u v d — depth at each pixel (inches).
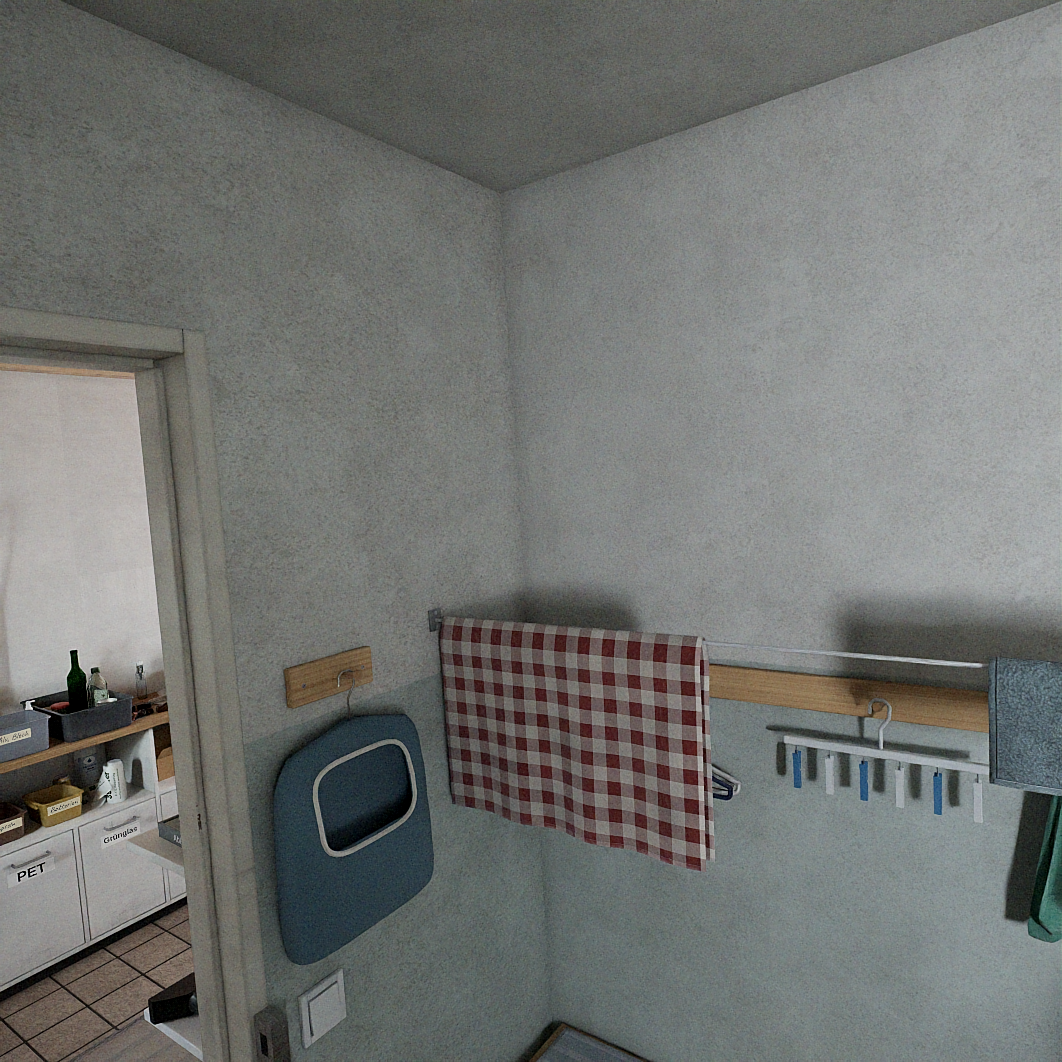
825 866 50.80
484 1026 58.75
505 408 61.31
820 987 51.83
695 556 54.08
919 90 43.21
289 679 43.60
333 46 39.19
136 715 128.93
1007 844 44.36
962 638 44.68
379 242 50.17
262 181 42.90
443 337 55.27
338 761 44.03
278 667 43.62
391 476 50.96
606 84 44.74
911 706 46.10
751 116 48.79
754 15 38.74
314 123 45.89
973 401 43.16
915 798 47.07
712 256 51.20
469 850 57.39
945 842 46.31
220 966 42.96
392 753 49.69
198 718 41.78
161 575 41.67
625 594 57.75
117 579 140.77
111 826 122.66
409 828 47.77
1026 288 41.19
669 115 49.17
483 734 51.88
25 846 112.59
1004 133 41.09
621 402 56.33
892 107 44.08
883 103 44.33
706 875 56.08
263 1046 42.09
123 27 36.55
